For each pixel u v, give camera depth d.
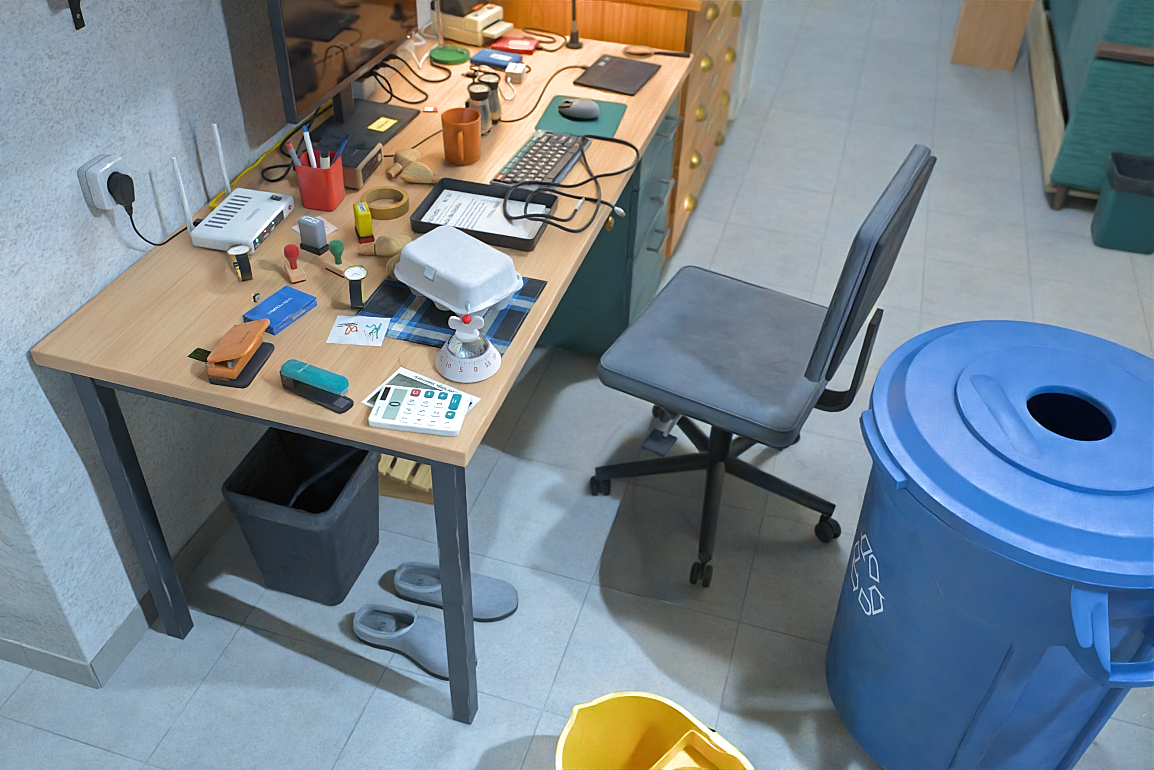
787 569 2.266
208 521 2.221
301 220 1.802
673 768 1.615
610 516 2.373
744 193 3.614
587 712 1.693
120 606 1.984
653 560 2.273
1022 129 4.110
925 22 5.049
